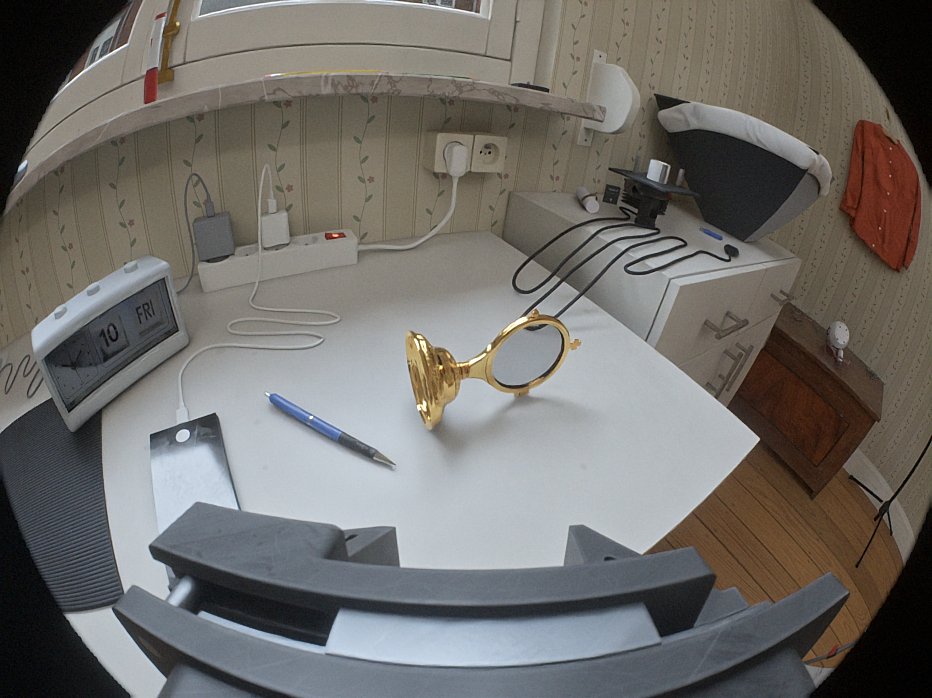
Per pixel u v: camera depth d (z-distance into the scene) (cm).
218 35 33.9
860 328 109.5
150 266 29.6
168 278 31.3
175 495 21.8
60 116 20.5
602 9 53.9
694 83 76.2
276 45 40.4
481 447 31.4
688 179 78.3
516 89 47.6
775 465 123.7
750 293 64.2
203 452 25.5
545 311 50.7
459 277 56.0
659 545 97.4
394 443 30.7
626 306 54.0
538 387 38.3
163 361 34.0
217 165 43.4
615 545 8.5
